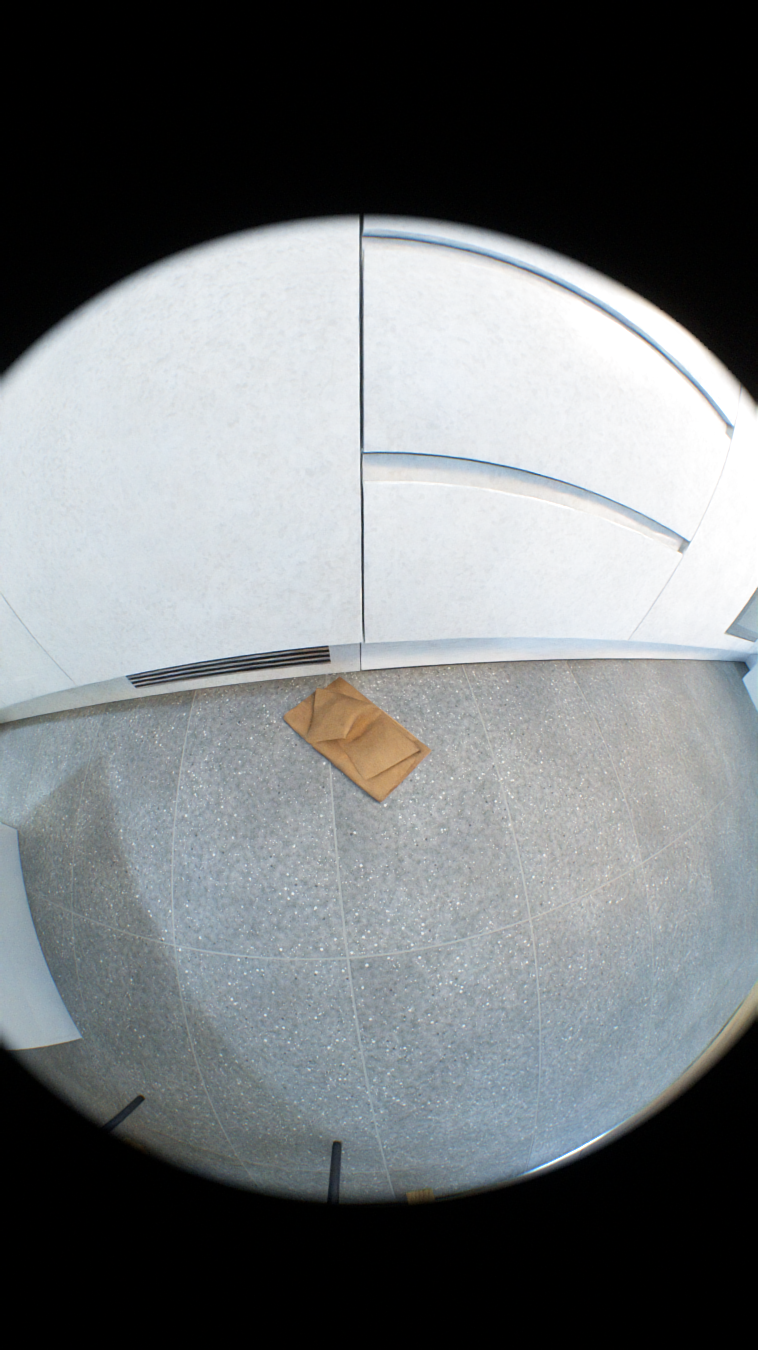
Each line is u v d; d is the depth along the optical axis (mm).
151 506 220
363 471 252
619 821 446
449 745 548
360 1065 238
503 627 457
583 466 212
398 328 104
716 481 133
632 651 657
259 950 353
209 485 223
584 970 298
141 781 496
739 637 487
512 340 98
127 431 136
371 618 421
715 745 518
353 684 622
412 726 570
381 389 164
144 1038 200
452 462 244
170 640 393
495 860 433
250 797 493
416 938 371
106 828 434
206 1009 276
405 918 389
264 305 65
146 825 449
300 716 565
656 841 409
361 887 417
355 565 342
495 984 315
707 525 214
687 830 405
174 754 532
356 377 151
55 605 269
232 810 478
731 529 190
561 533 302
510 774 515
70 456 121
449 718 579
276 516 272
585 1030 217
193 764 522
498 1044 243
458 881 418
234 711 587
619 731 558
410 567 352
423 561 345
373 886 418
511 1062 213
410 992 320
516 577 370
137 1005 245
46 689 405
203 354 97
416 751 523
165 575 300
